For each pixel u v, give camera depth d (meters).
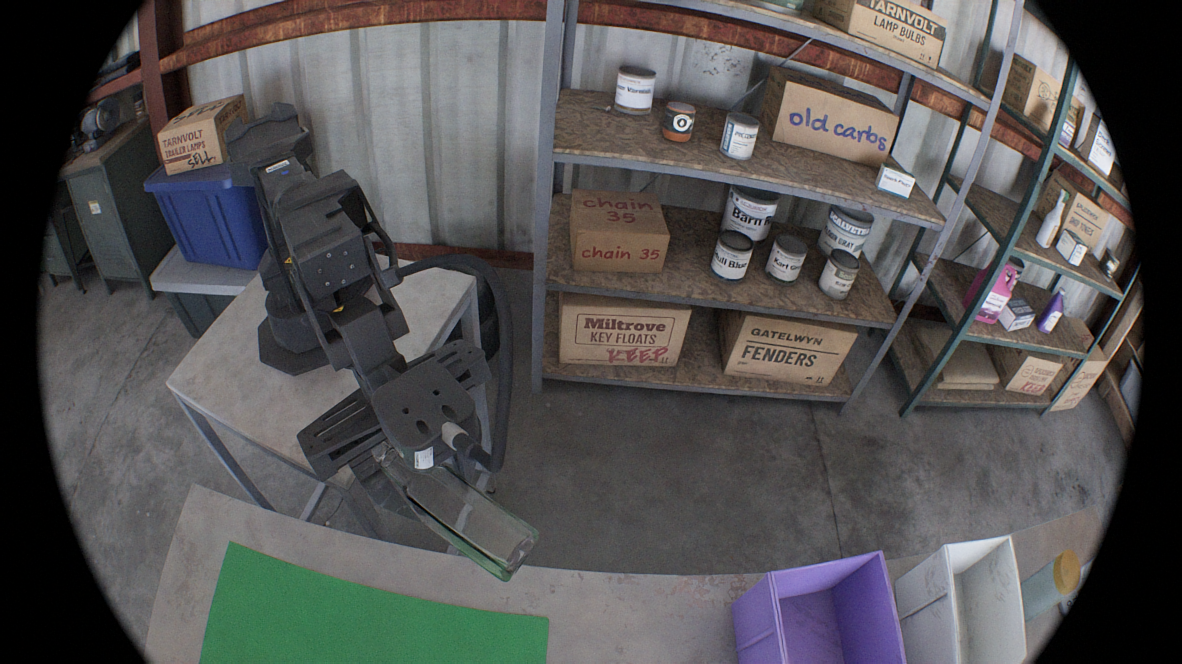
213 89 1.624
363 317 0.286
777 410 1.818
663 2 0.898
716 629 0.495
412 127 1.851
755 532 1.456
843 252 1.498
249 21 1.422
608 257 1.451
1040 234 1.277
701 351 1.834
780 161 1.268
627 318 1.600
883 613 0.406
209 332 0.771
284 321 0.710
